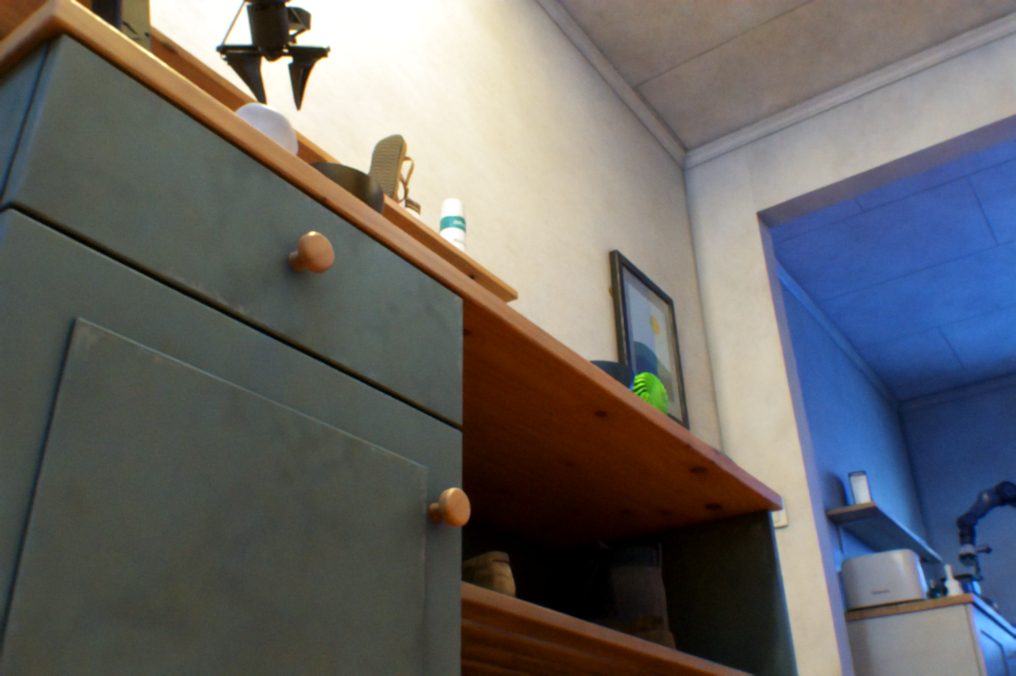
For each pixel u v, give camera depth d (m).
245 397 0.693
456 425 0.913
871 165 3.011
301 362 0.759
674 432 1.350
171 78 0.734
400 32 2.055
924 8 2.874
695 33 2.956
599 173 2.774
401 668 0.743
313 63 1.359
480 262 2.039
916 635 2.993
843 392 4.492
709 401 2.955
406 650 0.753
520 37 2.591
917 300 4.431
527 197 2.328
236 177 0.763
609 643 1.086
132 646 0.561
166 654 0.578
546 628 1.006
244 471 0.672
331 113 1.752
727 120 3.312
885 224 3.883
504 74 2.433
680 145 3.424
